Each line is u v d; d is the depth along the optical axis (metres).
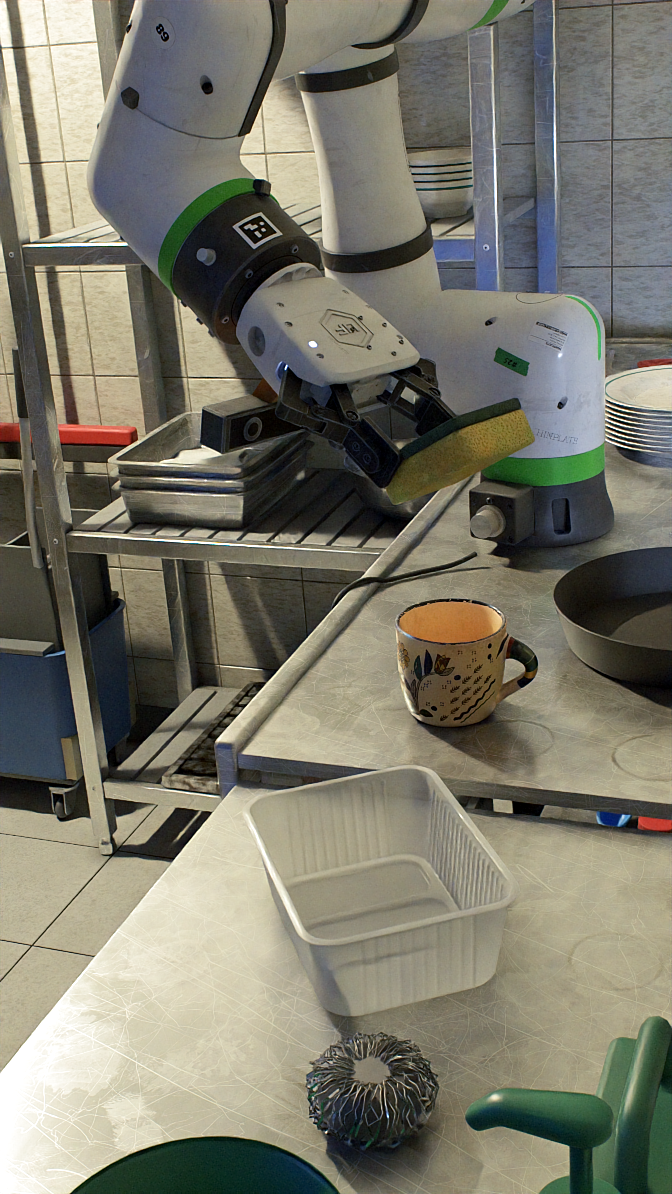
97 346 2.761
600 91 2.271
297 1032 0.865
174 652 2.918
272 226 1.020
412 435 2.606
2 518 2.996
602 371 1.507
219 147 1.039
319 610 2.814
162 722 3.050
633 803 1.048
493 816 1.076
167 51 0.981
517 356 1.473
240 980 0.915
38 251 2.242
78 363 2.790
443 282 2.477
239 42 0.976
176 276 1.045
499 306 1.502
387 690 1.241
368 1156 0.768
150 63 0.993
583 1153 0.530
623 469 1.760
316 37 1.043
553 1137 0.524
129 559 2.924
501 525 1.497
